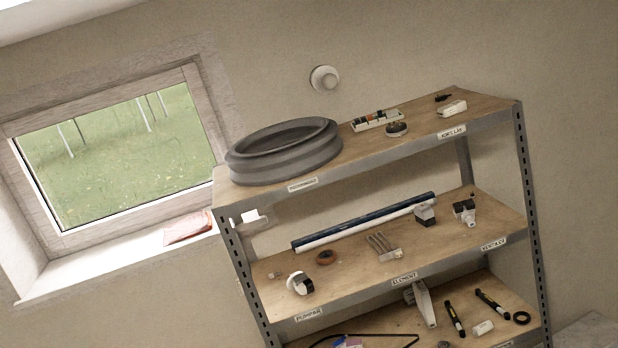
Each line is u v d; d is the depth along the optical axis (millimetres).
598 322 2176
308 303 1499
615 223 2173
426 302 1789
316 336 1986
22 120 1801
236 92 1658
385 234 1761
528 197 1503
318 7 1627
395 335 1848
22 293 1739
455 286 2025
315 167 1370
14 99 1520
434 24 1725
